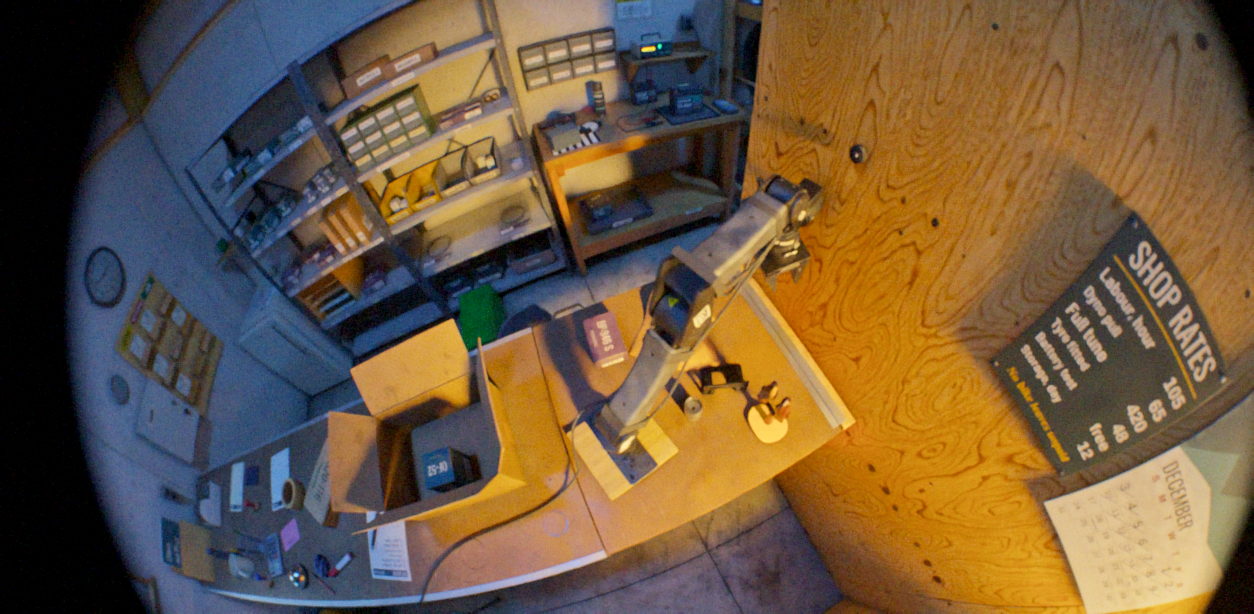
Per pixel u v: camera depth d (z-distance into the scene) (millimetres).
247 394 964
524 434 728
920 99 334
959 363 420
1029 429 300
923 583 563
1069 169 183
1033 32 147
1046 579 219
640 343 867
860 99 427
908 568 623
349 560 455
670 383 808
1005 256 303
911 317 498
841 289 656
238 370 932
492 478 516
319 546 452
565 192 2282
